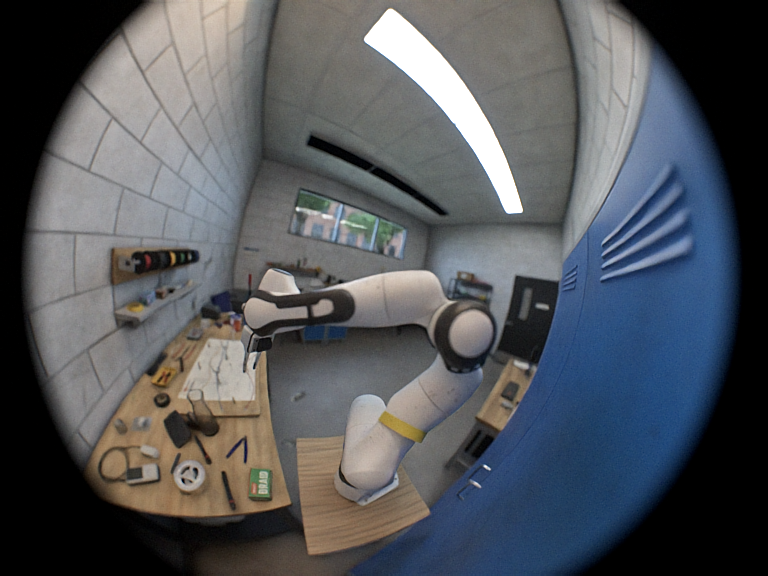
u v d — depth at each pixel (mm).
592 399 58
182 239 622
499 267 3358
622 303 59
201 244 932
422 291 277
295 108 1170
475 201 2819
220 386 451
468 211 3378
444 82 729
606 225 99
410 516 153
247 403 451
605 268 104
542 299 2345
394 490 249
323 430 1068
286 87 849
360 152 2098
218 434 248
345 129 1592
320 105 1172
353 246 3764
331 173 2843
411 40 417
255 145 1501
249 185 2010
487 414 766
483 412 793
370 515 156
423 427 209
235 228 1922
